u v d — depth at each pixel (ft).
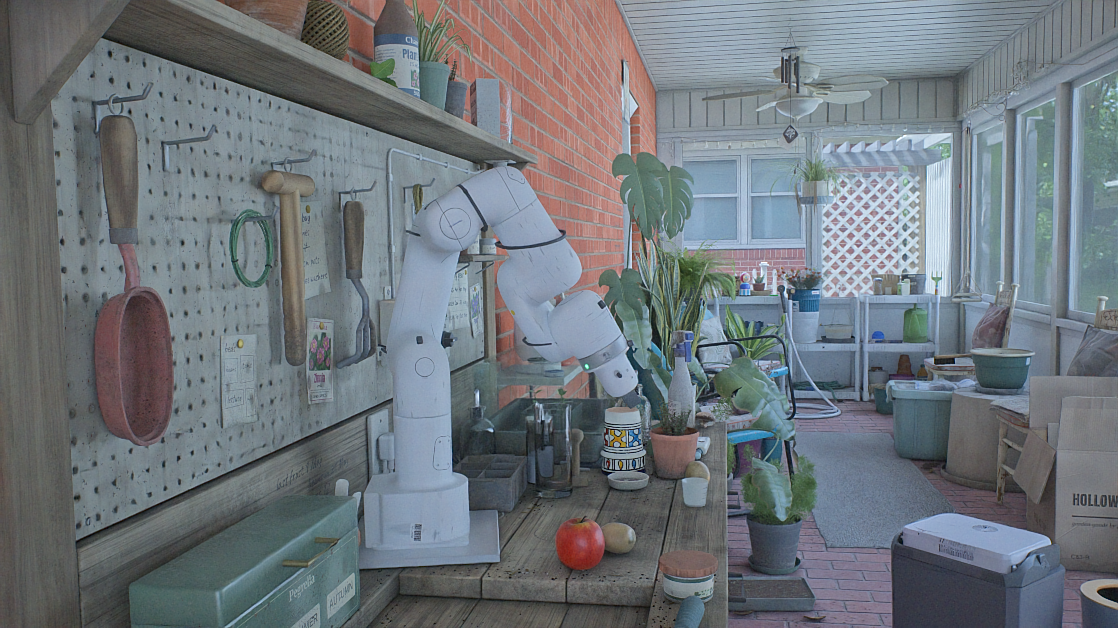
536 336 4.326
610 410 5.429
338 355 4.373
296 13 3.290
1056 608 8.262
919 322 24.422
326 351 4.232
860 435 20.006
